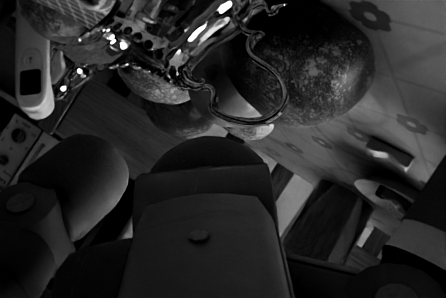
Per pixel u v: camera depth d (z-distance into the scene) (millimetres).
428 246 314
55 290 98
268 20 314
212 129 1845
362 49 314
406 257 317
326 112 329
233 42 330
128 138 903
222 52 348
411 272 93
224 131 1853
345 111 337
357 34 313
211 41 234
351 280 93
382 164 536
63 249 120
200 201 65
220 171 74
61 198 120
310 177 790
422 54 303
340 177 686
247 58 324
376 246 944
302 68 310
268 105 335
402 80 347
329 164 658
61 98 632
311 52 305
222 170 74
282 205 1875
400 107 388
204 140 88
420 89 343
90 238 1958
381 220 781
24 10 538
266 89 325
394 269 93
